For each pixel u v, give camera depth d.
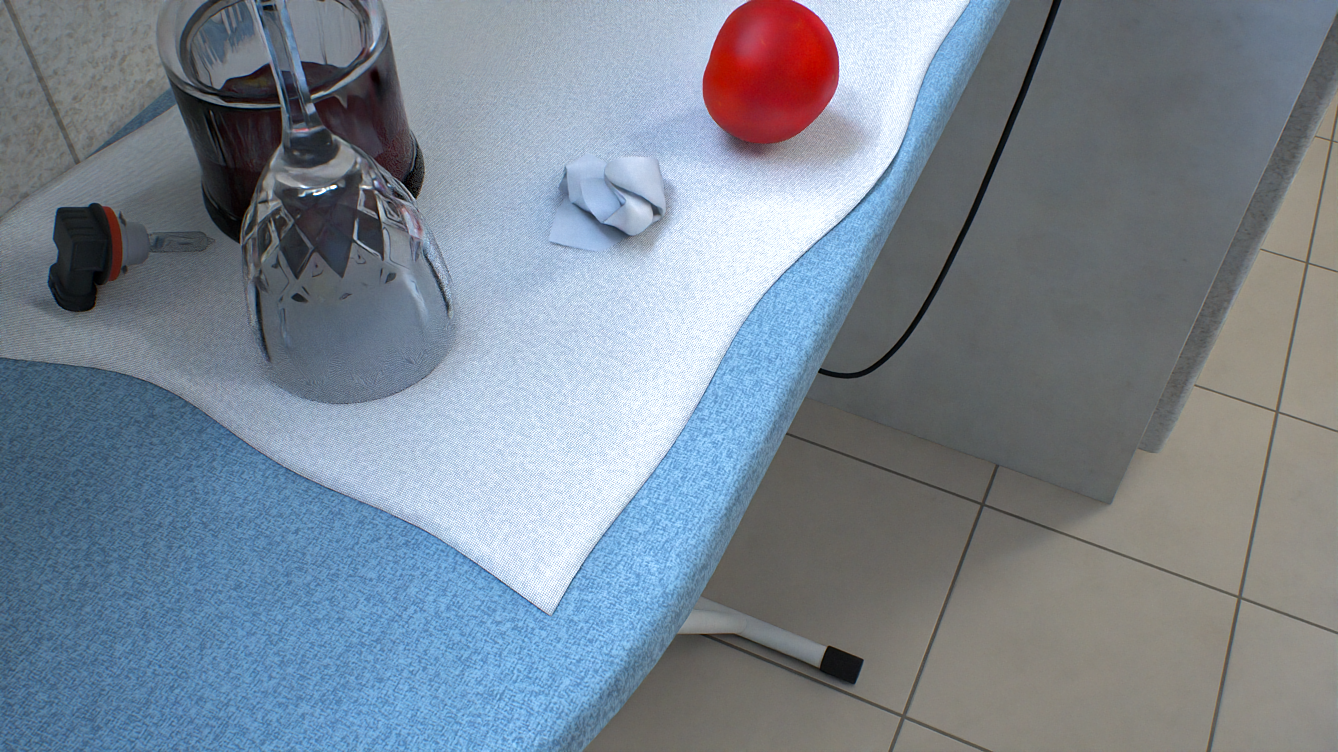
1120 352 1.366
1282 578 1.478
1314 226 1.866
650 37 0.636
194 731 0.398
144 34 0.640
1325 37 1.043
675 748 1.331
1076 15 1.119
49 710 0.401
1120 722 1.359
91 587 0.430
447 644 0.419
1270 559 1.494
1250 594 1.463
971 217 1.158
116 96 0.637
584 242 0.538
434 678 0.411
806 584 1.461
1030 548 1.498
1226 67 1.094
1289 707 1.374
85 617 0.423
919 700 1.371
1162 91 1.135
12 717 0.400
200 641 0.418
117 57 0.629
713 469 0.466
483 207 0.554
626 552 0.442
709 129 0.591
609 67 0.620
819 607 1.442
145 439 0.470
